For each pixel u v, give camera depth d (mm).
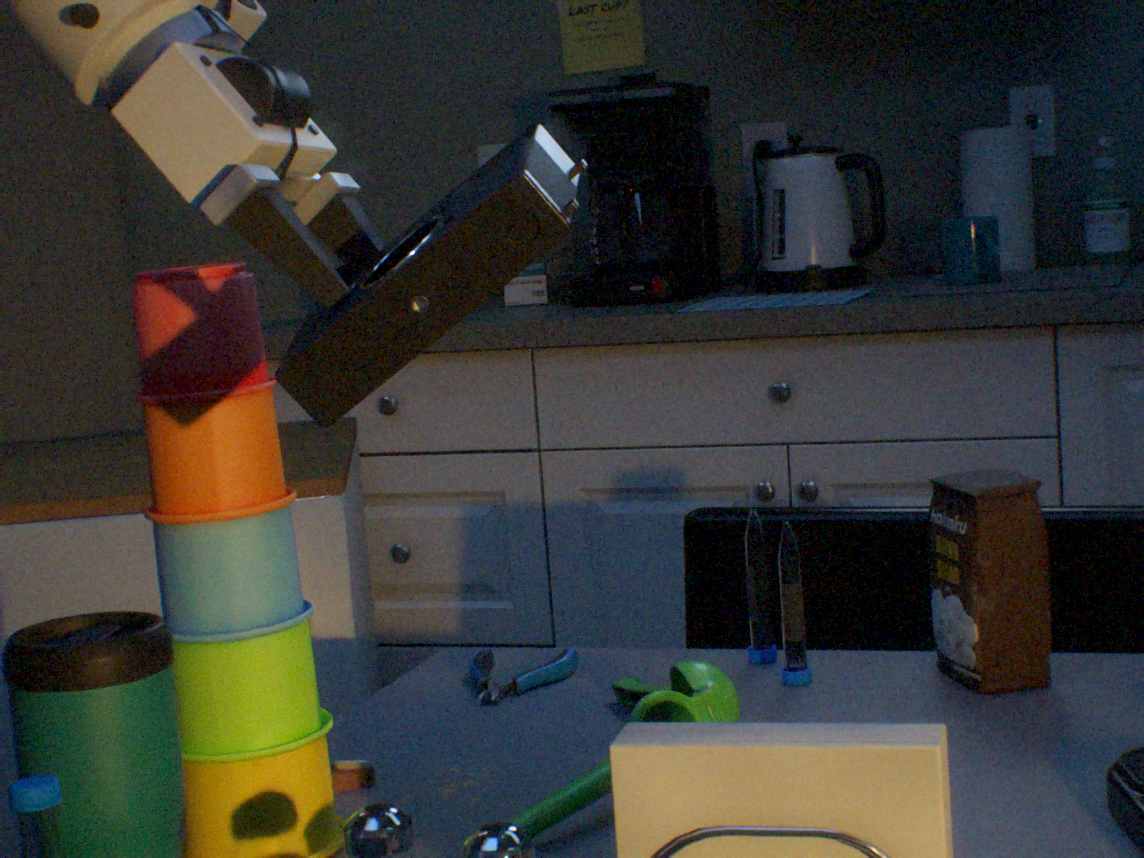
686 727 900
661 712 1241
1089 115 3210
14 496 2394
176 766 989
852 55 3315
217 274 1097
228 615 1107
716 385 2840
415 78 3567
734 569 1664
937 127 3289
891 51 3294
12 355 3449
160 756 975
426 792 1253
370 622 2827
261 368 1119
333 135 3635
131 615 1014
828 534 1634
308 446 2654
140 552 2322
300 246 891
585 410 2909
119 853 967
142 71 918
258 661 1113
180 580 1110
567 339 2875
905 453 2768
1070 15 3196
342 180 975
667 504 2896
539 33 3481
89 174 3691
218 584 1104
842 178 3123
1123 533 1546
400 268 862
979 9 3239
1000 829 1110
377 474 3032
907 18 3278
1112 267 2992
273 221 889
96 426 3689
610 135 2998
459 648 1631
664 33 3410
